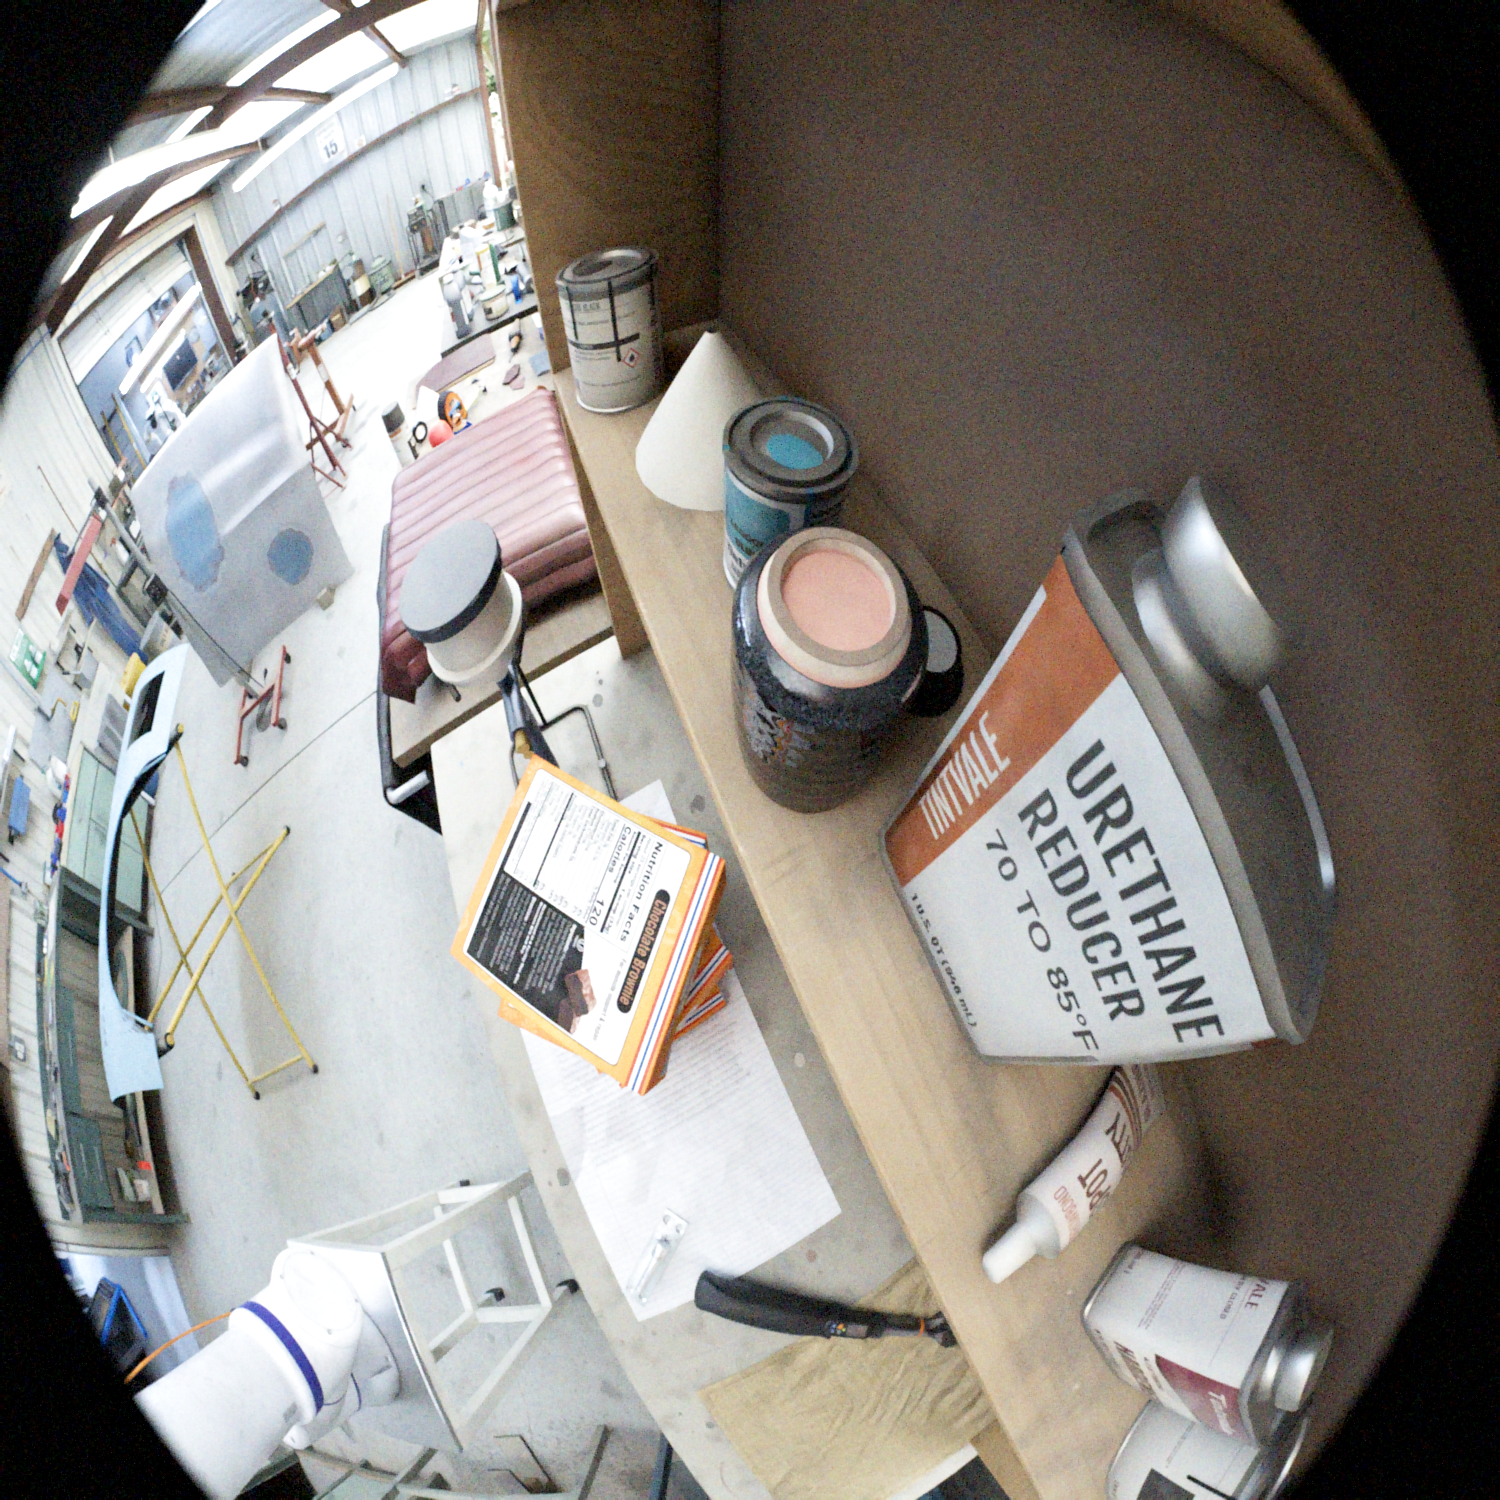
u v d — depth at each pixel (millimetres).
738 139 253
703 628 266
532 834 343
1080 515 81
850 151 183
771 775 202
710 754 238
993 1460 246
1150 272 90
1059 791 102
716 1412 355
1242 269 53
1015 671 108
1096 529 83
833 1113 527
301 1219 870
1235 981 57
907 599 167
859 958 204
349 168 2593
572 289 260
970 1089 181
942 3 77
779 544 178
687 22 172
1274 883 55
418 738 747
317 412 2946
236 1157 860
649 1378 374
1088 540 84
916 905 200
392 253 4092
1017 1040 149
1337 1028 68
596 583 877
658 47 184
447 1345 620
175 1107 791
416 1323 415
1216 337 77
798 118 196
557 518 726
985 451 214
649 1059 290
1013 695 110
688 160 278
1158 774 72
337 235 3217
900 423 265
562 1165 485
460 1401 733
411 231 3691
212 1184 732
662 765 691
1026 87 82
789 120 202
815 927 209
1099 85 57
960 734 141
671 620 267
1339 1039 66
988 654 268
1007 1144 170
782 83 185
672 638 263
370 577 2011
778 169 239
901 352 237
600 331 287
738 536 240
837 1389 371
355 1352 242
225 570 1357
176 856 1317
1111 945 94
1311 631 78
